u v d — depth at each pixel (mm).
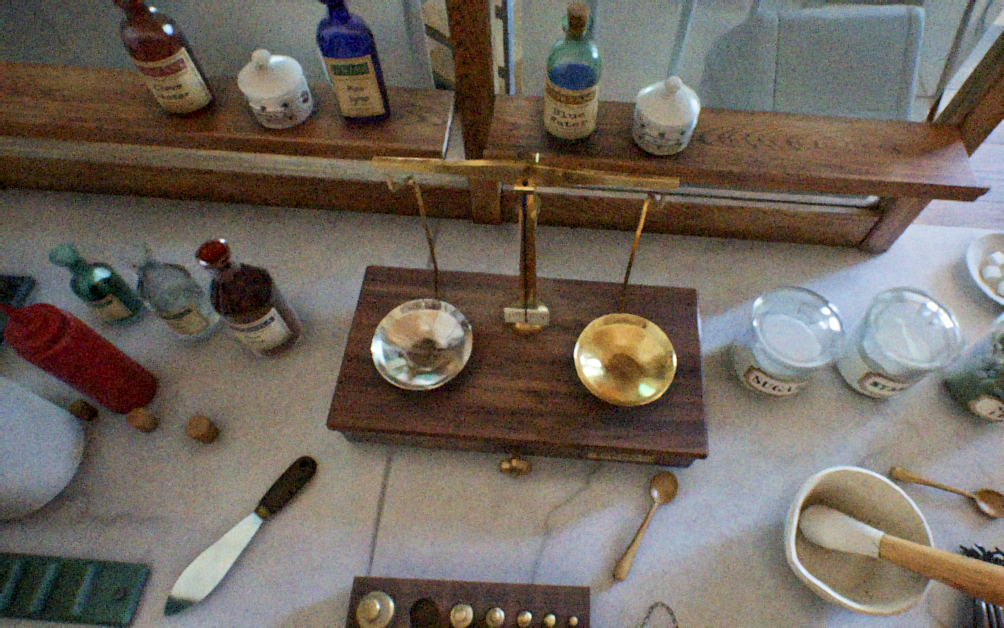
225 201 854
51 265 803
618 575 616
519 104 644
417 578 624
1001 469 691
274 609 608
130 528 643
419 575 626
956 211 2049
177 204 857
